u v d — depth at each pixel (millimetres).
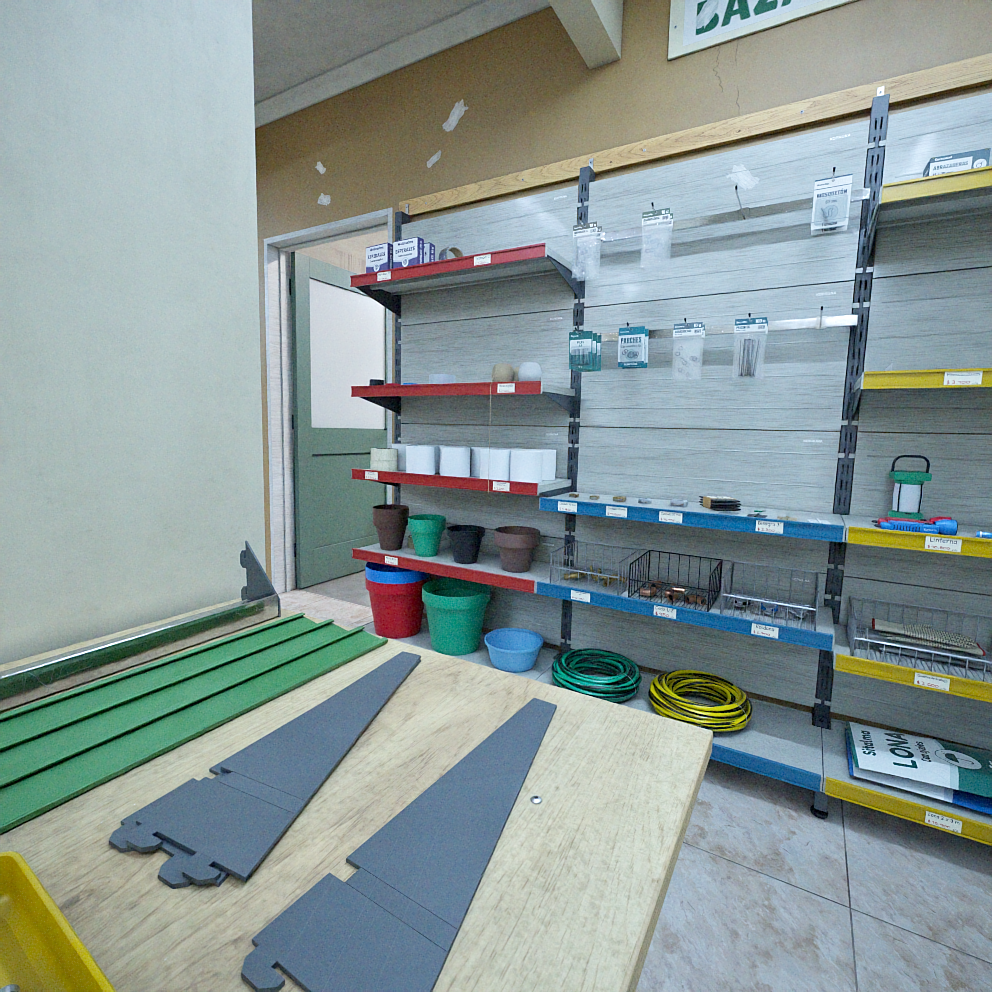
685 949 1076
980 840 1263
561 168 2097
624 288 1947
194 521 726
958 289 1482
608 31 1850
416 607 2321
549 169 2123
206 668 523
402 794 368
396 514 2306
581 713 479
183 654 553
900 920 1152
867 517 1616
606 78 2002
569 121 2088
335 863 308
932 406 1531
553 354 2109
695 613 1625
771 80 1737
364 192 2640
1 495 550
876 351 1586
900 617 1611
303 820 341
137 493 662
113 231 618
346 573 3699
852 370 1669
